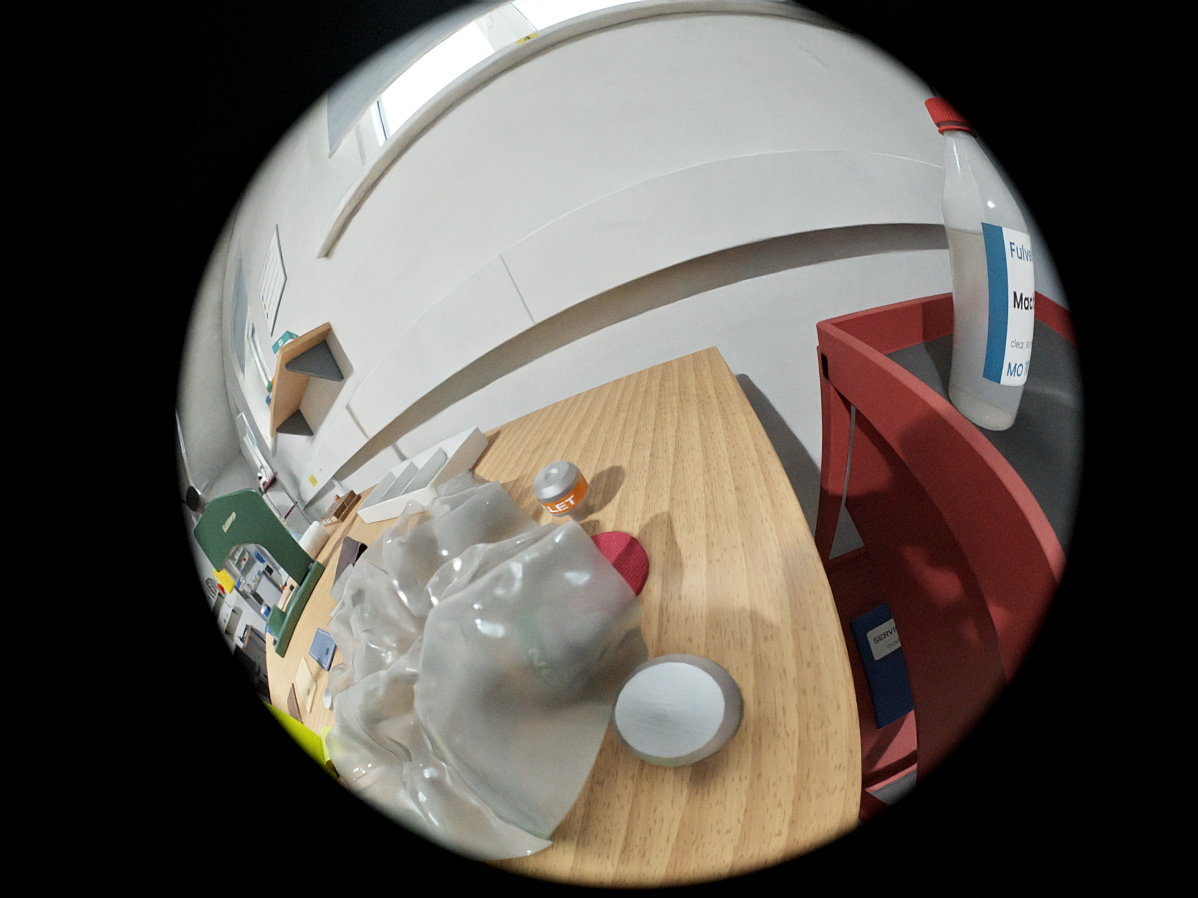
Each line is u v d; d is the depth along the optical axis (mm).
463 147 202
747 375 370
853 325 177
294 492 955
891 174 136
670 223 236
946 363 131
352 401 392
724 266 295
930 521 106
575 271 271
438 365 342
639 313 339
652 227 240
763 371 364
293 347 251
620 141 214
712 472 143
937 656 62
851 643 266
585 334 359
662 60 128
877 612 270
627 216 235
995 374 58
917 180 121
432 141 184
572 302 291
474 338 319
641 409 230
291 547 198
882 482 174
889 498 164
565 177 243
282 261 217
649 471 164
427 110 131
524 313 300
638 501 148
